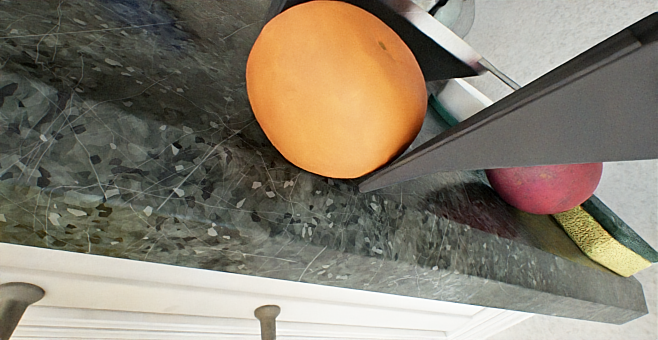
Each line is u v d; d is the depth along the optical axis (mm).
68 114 79
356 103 76
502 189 210
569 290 206
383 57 82
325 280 128
